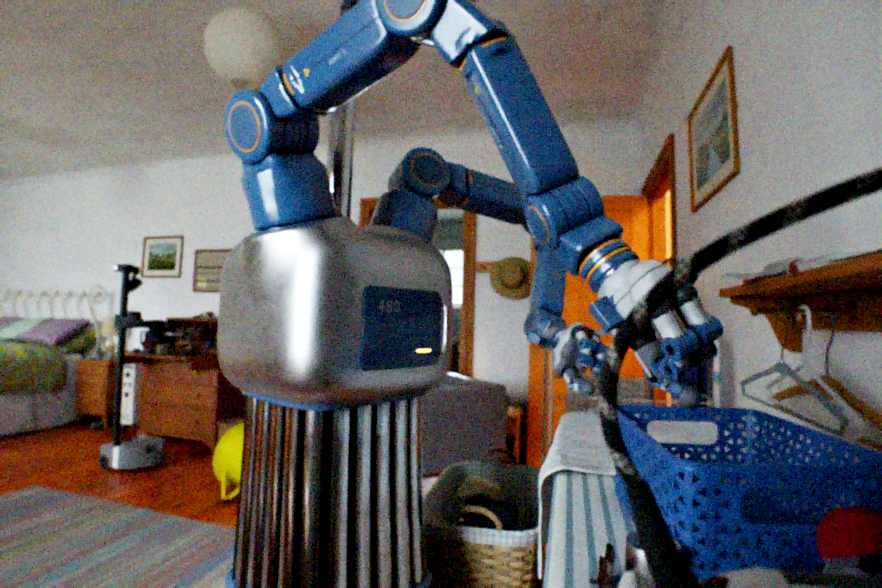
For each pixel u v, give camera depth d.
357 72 0.586
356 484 0.714
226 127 0.703
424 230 0.911
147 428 3.651
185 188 4.326
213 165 4.261
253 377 0.710
